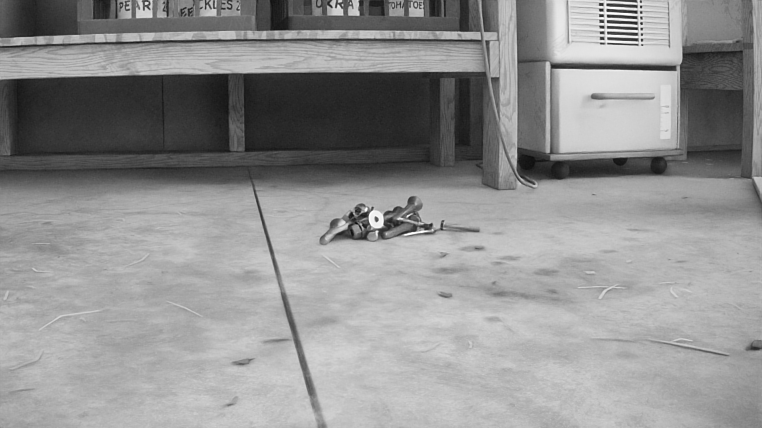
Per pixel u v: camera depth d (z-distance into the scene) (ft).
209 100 5.825
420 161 5.770
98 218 3.437
